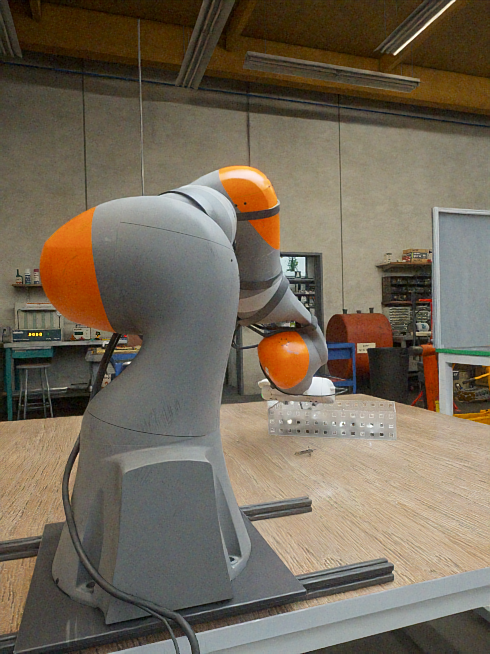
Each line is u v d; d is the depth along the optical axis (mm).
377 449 1133
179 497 462
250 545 586
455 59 7081
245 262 956
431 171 7935
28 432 1415
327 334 7226
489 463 1002
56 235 543
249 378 6965
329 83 6774
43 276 545
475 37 6540
